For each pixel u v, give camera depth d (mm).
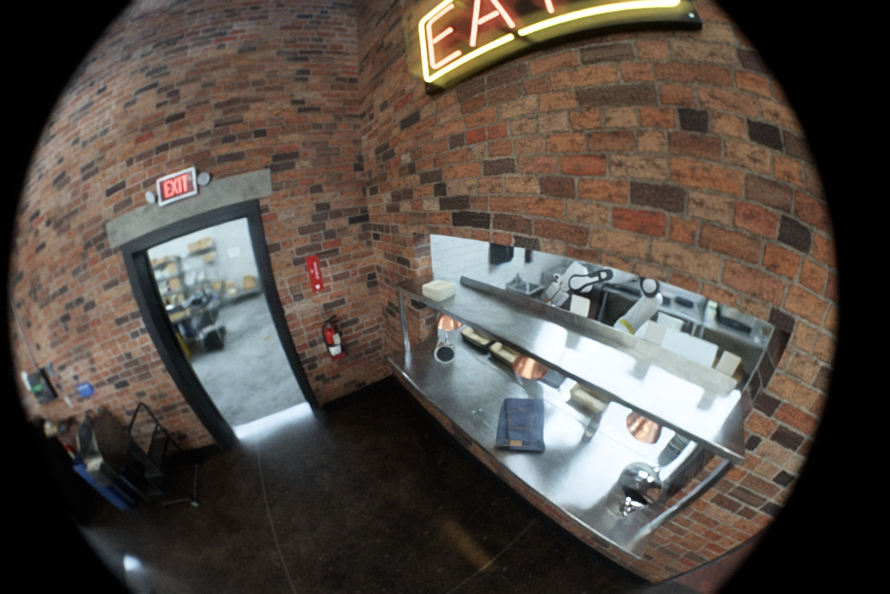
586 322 825
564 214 679
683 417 351
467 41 613
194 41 531
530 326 909
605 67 352
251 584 558
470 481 1529
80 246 489
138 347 1010
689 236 362
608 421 892
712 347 1207
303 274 1795
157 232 982
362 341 2299
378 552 1016
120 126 462
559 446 850
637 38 215
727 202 236
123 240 794
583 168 568
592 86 419
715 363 1429
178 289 4607
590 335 793
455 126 920
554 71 482
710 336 1703
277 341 3687
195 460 1402
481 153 868
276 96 1192
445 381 1365
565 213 675
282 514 1186
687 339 1455
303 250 1741
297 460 1700
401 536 1138
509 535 1062
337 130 1572
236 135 1144
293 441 1895
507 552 946
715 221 283
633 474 476
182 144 907
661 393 453
